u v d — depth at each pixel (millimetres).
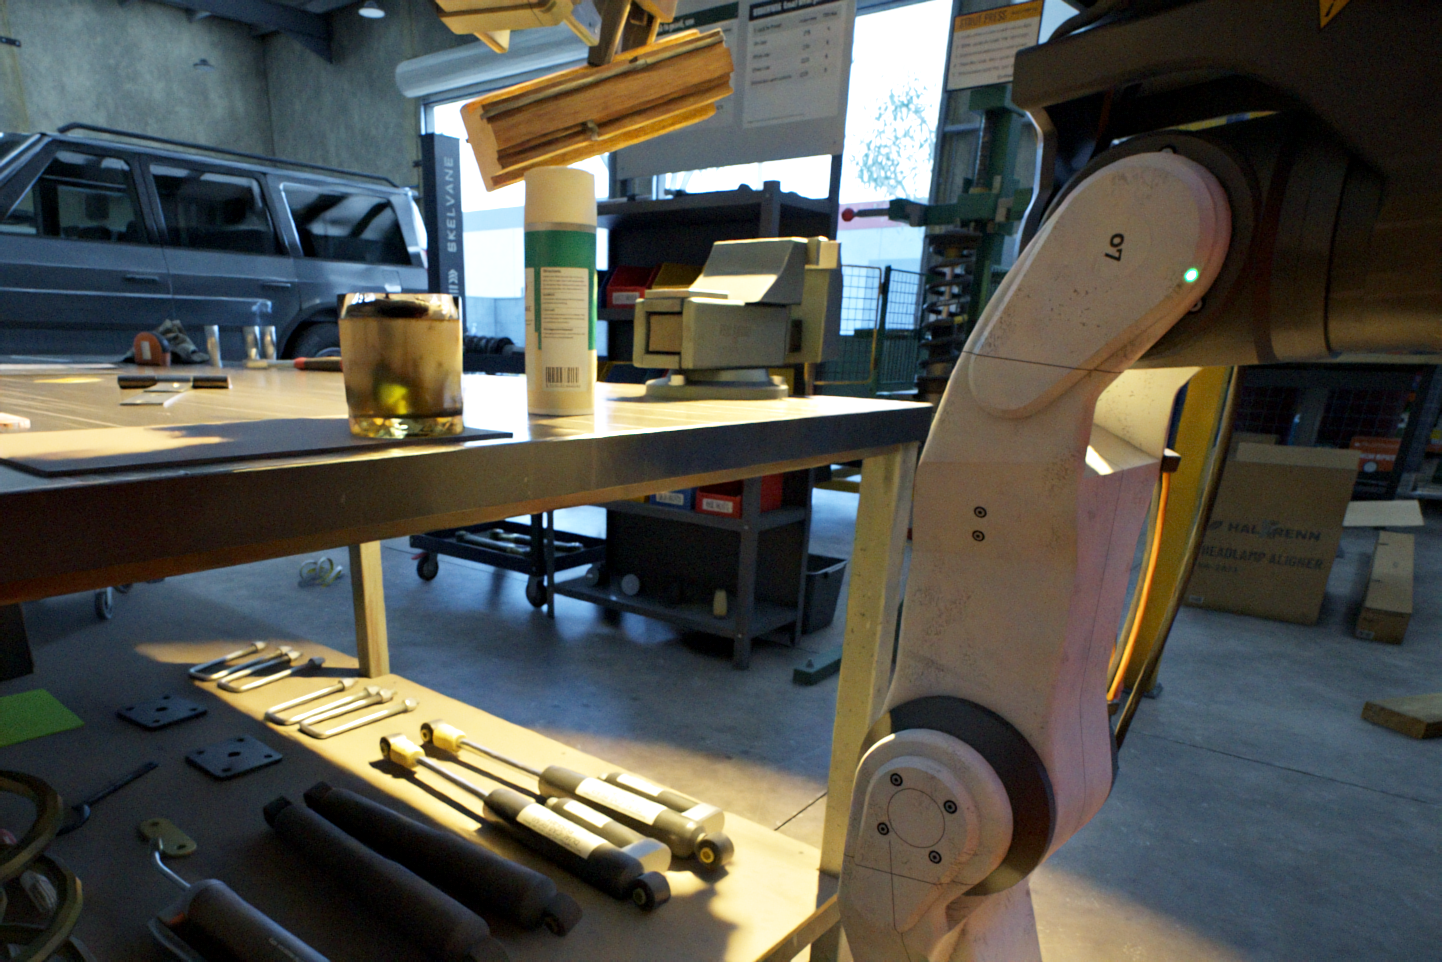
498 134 779
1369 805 1975
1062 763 597
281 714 1820
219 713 1819
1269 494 3211
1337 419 5613
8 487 420
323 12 16432
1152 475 604
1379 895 1649
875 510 1124
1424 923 1571
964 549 593
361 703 1844
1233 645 3025
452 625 3090
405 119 16072
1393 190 404
